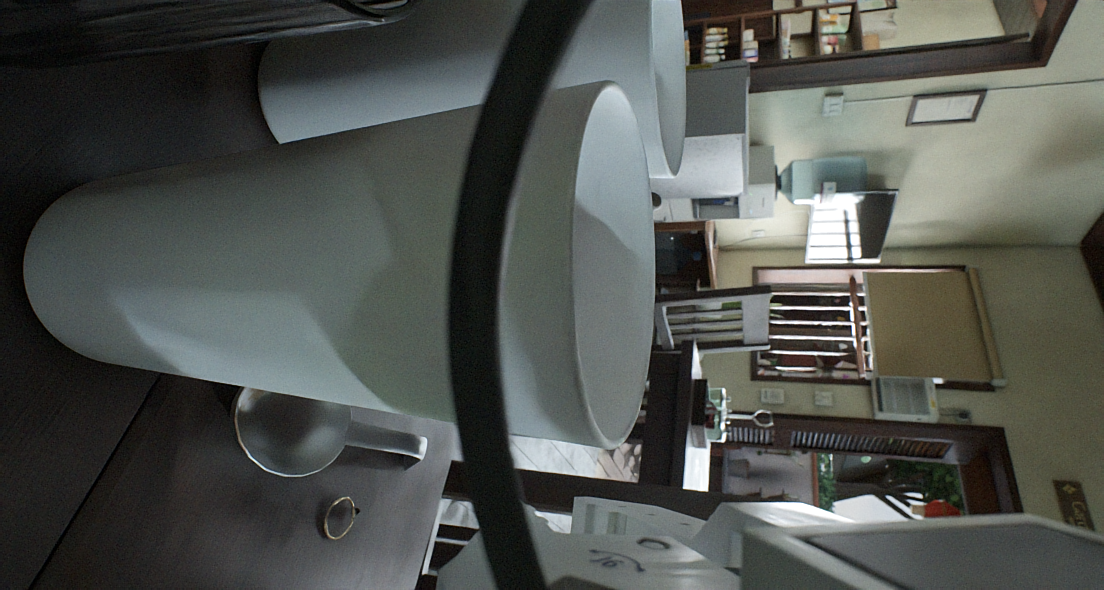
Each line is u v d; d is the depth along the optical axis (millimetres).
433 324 103
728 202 3523
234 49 209
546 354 96
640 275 166
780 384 3747
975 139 3245
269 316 117
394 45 192
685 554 85
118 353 147
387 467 297
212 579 201
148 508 180
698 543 109
